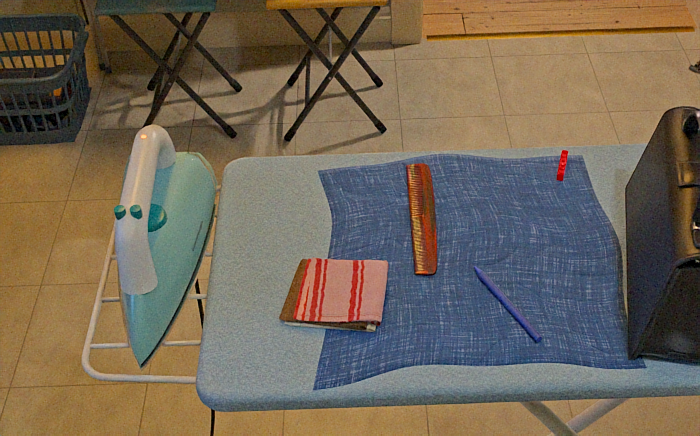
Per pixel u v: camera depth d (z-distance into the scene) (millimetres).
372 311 934
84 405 1930
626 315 945
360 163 1131
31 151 2544
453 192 1087
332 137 2554
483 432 1858
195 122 2619
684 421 1864
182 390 1951
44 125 2509
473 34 2905
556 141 2517
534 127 2563
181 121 2624
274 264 1011
